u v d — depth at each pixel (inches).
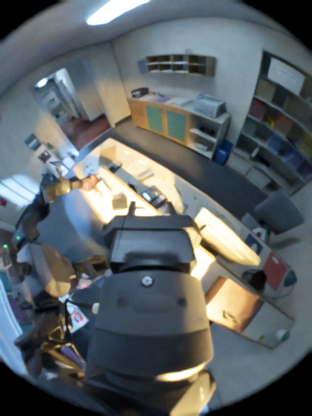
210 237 22.36
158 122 83.06
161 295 2.20
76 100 108.95
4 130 35.69
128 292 2.31
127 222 5.25
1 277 28.55
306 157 23.39
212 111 48.66
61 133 79.79
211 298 13.45
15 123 41.00
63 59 32.99
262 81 19.27
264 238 33.49
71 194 85.24
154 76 63.12
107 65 60.80
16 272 7.28
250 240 29.49
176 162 82.97
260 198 62.19
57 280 12.45
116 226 5.01
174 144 91.52
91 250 64.44
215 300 12.64
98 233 68.56
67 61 36.67
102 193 26.18
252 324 10.40
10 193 64.28
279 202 27.25
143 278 2.57
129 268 3.52
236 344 14.37
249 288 14.82
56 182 19.23
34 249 12.95
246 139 57.41
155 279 2.55
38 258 12.46
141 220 5.38
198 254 19.85
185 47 30.96
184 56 37.18
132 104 83.03
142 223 5.22
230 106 49.52
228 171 74.30
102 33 22.00
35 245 13.55
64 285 13.34
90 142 112.70
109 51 49.15
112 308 2.04
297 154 27.54
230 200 65.53
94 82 67.62
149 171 42.89
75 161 102.94
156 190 40.53
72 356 18.72
